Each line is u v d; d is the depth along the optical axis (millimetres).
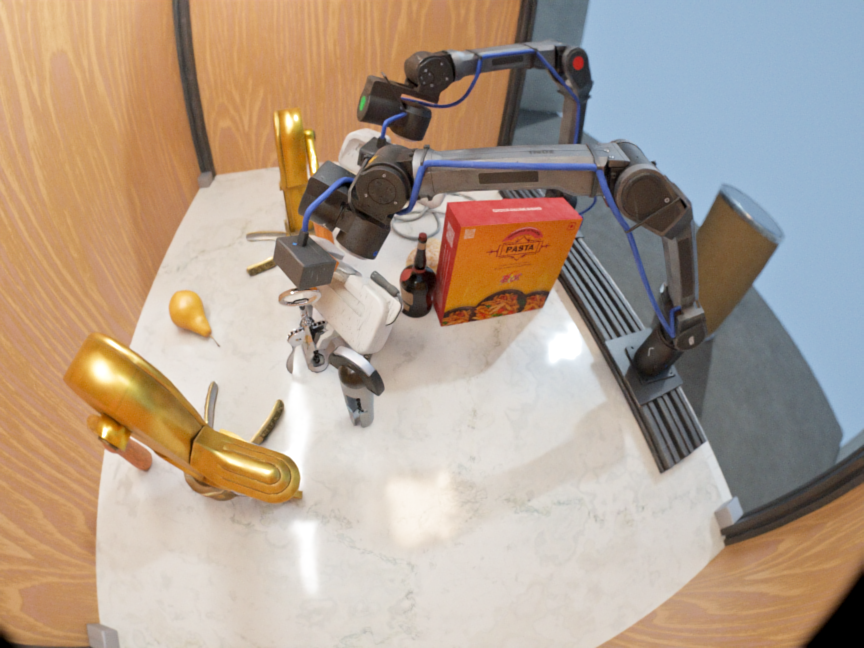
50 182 280
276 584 266
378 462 410
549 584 275
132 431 188
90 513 240
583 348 563
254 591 252
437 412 472
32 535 113
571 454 418
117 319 457
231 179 938
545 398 490
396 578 292
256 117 870
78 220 356
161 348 497
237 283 630
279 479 255
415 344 559
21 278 225
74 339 328
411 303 576
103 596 158
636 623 195
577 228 500
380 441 433
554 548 314
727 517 262
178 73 670
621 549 295
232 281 633
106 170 427
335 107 909
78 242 357
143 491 311
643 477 374
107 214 440
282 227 769
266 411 448
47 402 238
